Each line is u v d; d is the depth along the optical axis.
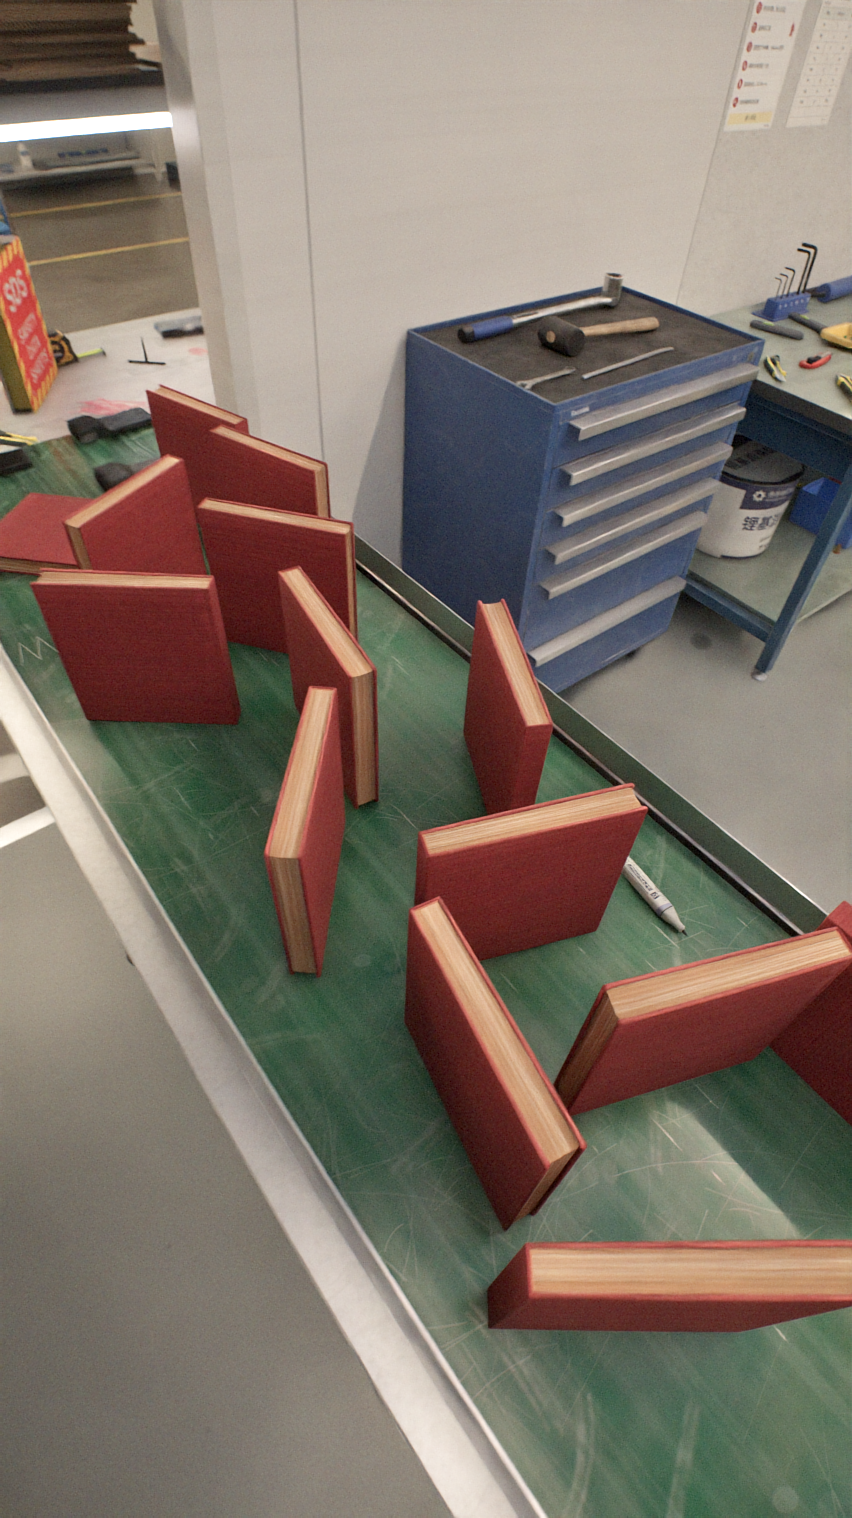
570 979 0.733
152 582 0.799
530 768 0.717
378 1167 0.614
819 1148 0.635
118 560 0.937
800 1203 0.606
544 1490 0.484
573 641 1.890
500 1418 0.508
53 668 1.001
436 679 1.017
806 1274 0.403
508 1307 0.454
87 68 1.132
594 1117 0.647
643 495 1.741
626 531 1.727
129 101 1.222
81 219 5.701
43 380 1.807
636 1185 0.612
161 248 5.225
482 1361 0.530
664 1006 0.504
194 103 1.129
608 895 0.715
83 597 0.798
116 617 0.818
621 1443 0.501
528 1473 0.489
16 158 6.273
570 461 1.505
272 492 1.039
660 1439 0.503
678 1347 0.539
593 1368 0.529
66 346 1.915
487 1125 0.528
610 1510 0.478
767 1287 0.398
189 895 0.778
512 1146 0.484
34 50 1.079
